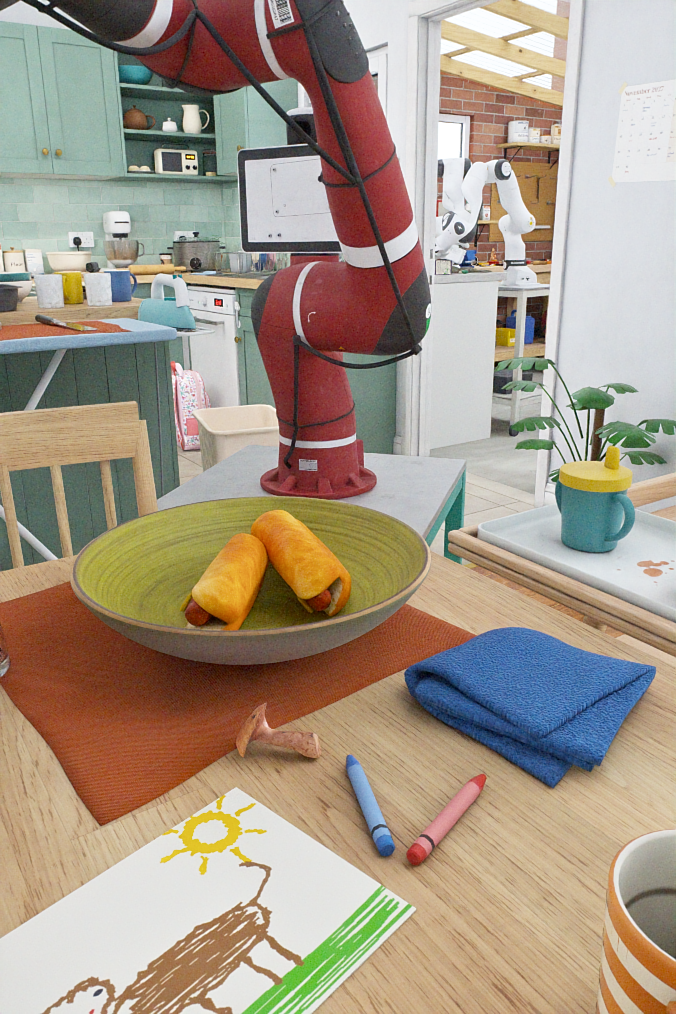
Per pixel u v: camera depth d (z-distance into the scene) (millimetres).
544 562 833
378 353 1180
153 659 678
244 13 862
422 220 3686
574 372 3058
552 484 3252
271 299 1202
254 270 4164
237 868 450
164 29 845
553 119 6608
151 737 571
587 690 577
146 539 796
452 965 390
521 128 6202
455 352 4211
